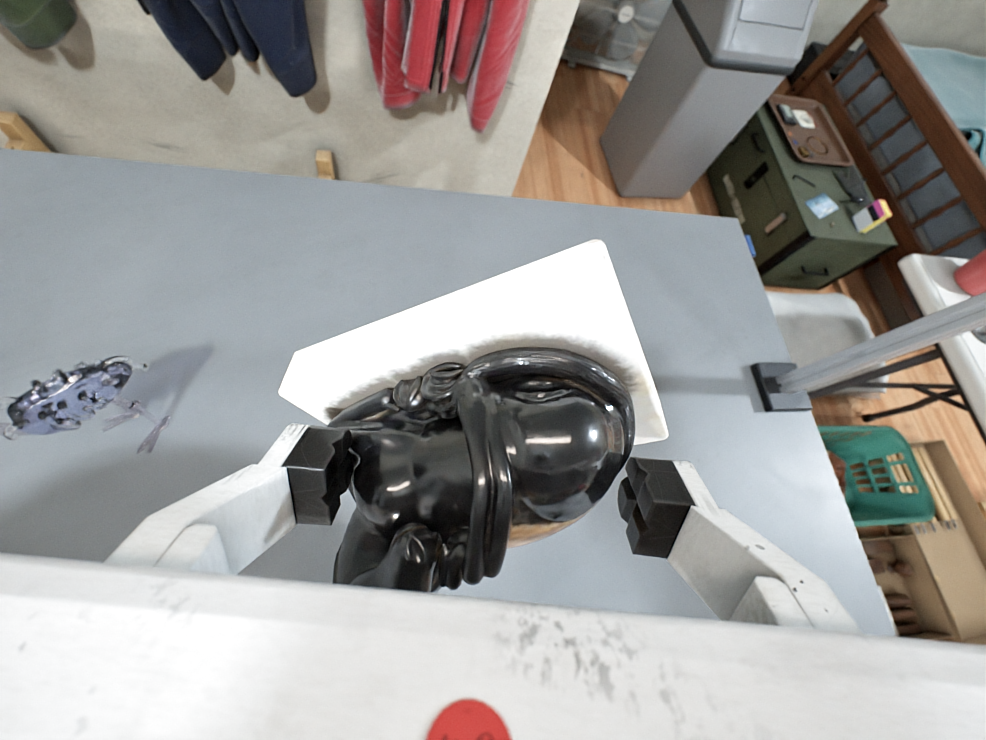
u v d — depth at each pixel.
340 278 0.451
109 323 0.385
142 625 0.052
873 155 1.851
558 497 0.086
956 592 1.474
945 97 1.800
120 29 0.739
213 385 0.382
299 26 0.677
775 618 0.068
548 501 0.087
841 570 0.436
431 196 0.520
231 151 0.981
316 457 0.093
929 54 1.934
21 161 0.429
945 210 1.596
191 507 0.077
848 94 1.996
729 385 0.499
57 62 0.784
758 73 1.423
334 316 0.432
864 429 1.398
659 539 0.096
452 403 0.094
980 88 1.916
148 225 0.430
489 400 0.092
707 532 0.087
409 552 0.086
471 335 0.092
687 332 0.518
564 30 0.778
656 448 0.448
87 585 0.056
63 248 0.403
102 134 0.924
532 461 0.084
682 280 0.550
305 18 0.686
